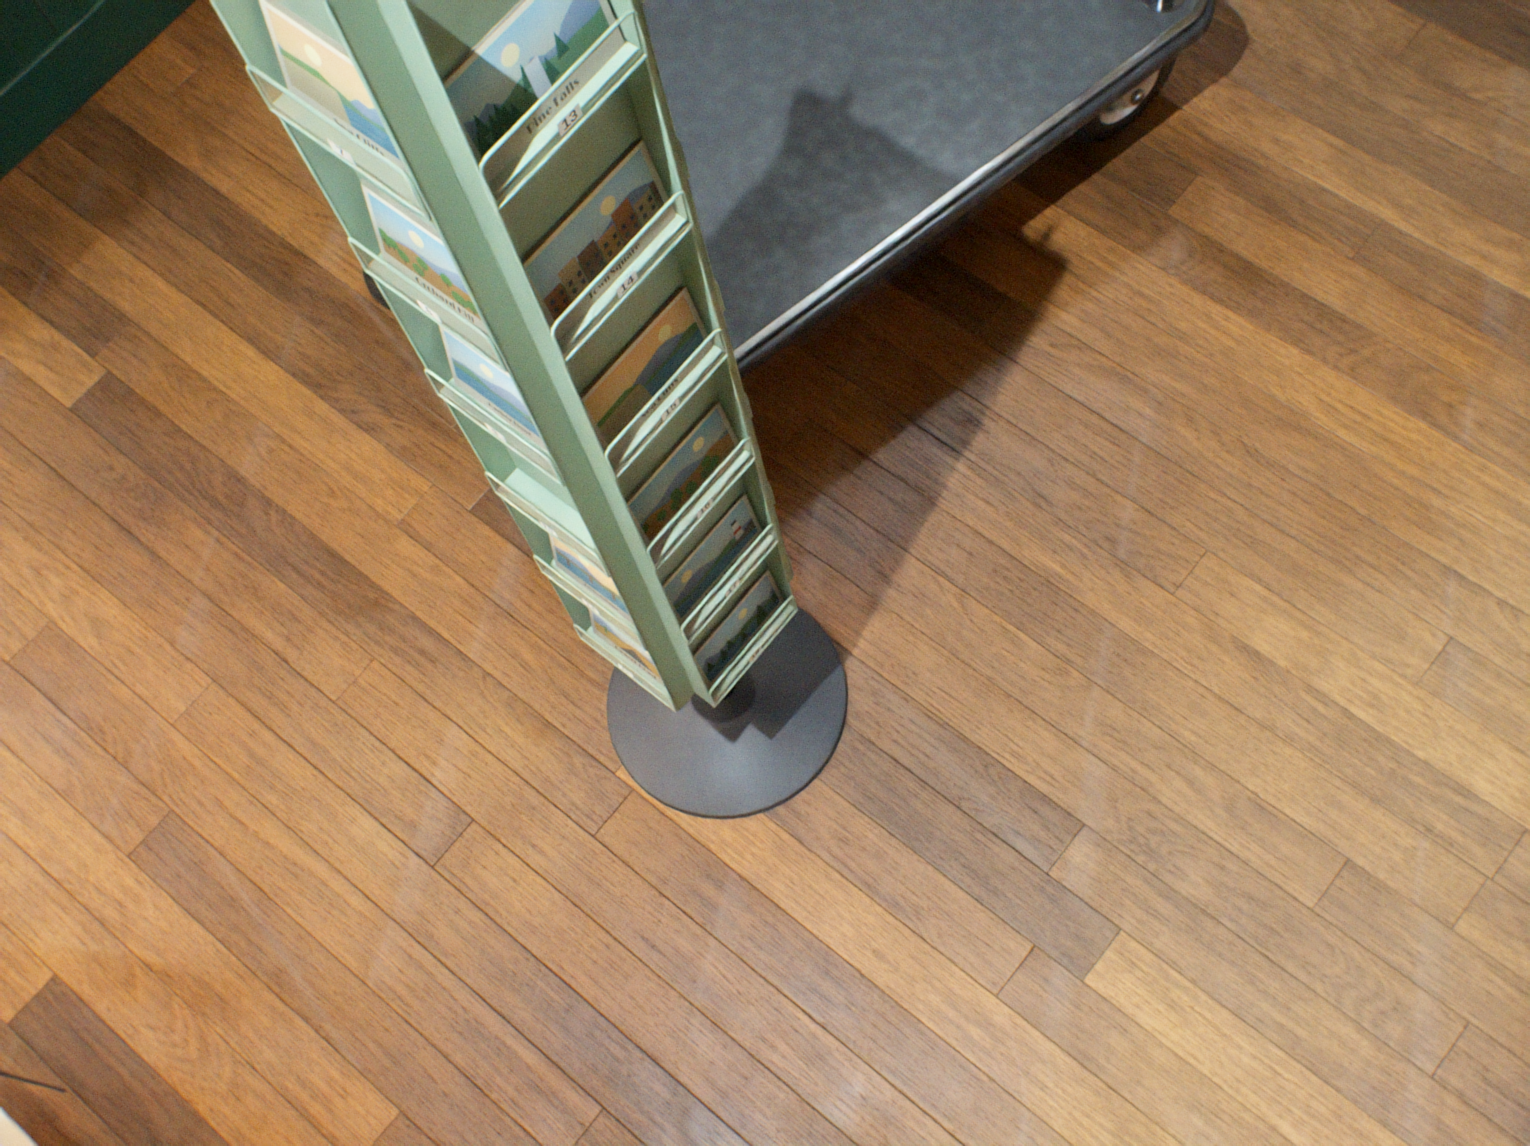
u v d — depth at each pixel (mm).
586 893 2450
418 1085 2375
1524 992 2268
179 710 2627
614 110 1328
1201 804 2404
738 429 1785
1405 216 2718
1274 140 2796
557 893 2454
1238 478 2582
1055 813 2420
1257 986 2304
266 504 2745
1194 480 2588
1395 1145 2215
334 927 2472
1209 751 2430
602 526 1711
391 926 2463
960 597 2558
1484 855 2338
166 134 3044
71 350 2895
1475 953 2292
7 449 2834
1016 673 2504
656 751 2493
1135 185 2794
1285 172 2772
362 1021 2416
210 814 2557
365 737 2576
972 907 2383
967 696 2499
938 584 2570
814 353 2741
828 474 2658
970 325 2730
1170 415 2633
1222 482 2582
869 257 2455
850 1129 2291
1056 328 2711
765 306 2443
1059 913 2368
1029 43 2562
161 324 2896
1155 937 2342
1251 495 2569
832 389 2714
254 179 2988
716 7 2652
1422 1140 2214
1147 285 2722
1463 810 2363
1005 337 2715
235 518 2741
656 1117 2324
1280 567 2522
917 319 2744
